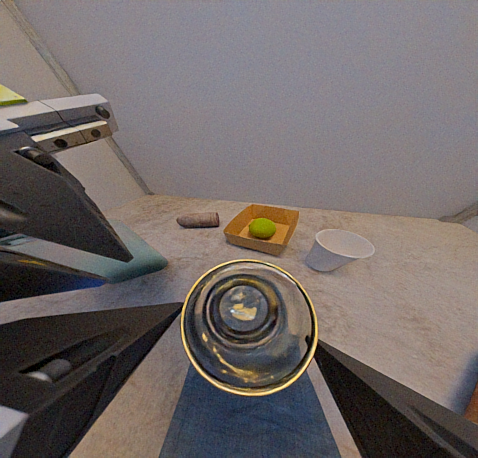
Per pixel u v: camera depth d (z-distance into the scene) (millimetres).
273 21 211
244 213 366
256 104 295
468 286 213
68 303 214
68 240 54
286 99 275
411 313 184
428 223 364
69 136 64
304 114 286
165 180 567
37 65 322
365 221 385
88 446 111
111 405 128
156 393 134
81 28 278
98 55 304
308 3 193
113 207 544
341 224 376
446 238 310
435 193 332
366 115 262
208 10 220
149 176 575
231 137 362
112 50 291
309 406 116
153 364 151
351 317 183
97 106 69
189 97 318
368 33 197
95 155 457
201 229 382
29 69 315
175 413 123
